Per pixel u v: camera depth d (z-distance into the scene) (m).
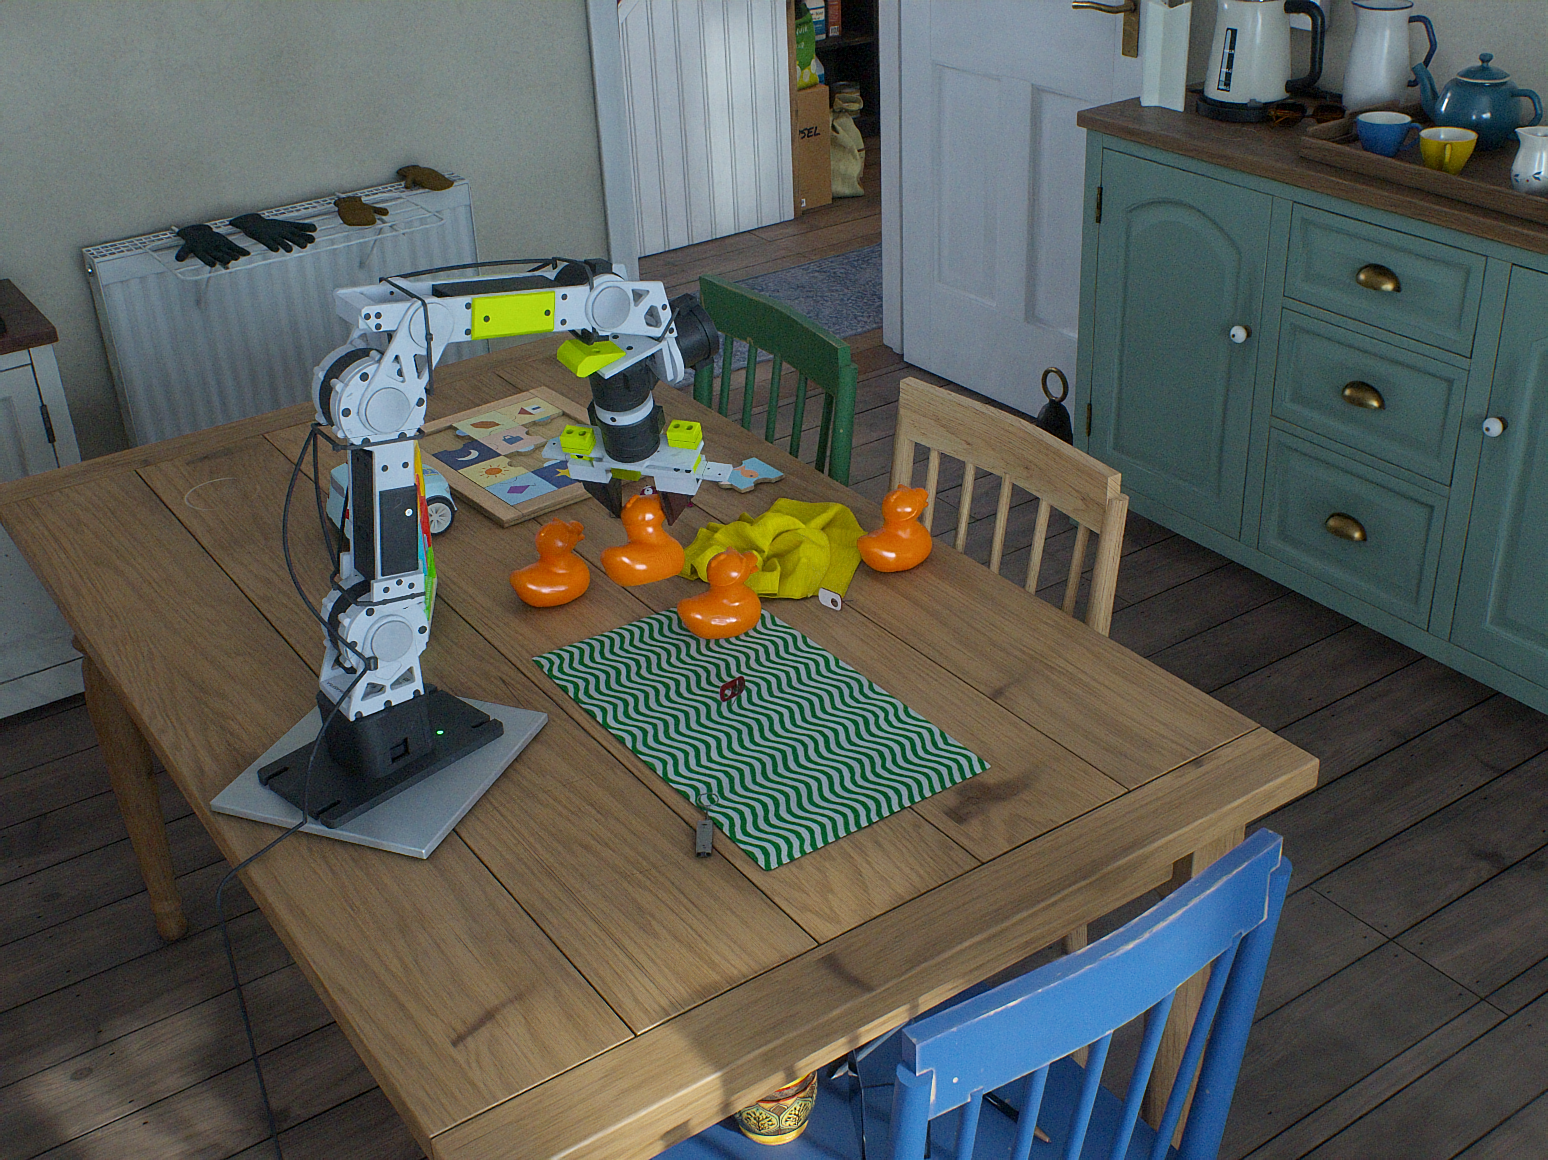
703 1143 1.684
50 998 2.575
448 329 1.557
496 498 2.238
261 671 1.913
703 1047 1.384
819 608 1.983
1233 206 3.105
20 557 3.121
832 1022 1.416
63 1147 2.320
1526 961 2.515
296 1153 2.294
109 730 2.475
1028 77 3.885
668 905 1.538
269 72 3.382
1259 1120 2.275
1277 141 3.098
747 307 2.533
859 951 1.475
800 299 5.024
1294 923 2.607
